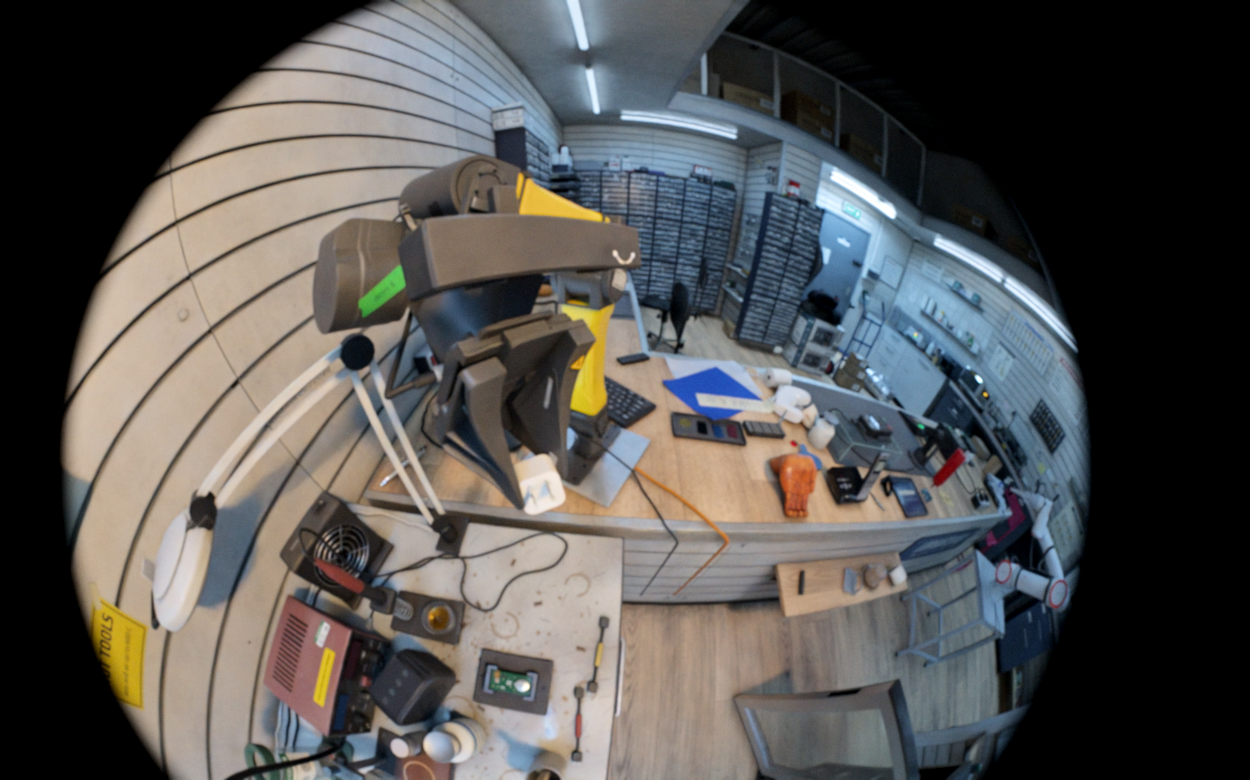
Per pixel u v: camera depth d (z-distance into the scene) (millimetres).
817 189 1224
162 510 103
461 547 475
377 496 589
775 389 855
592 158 1998
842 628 971
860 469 622
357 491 566
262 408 293
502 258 85
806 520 532
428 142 426
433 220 61
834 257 2201
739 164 1711
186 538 99
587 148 1896
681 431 704
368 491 597
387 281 122
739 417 750
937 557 821
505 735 283
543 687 325
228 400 220
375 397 602
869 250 1856
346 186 282
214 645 144
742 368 907
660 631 1110
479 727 279
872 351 2641
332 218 298
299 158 134
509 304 135
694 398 799
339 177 250
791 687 848
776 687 867
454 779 226
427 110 319
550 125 1349
